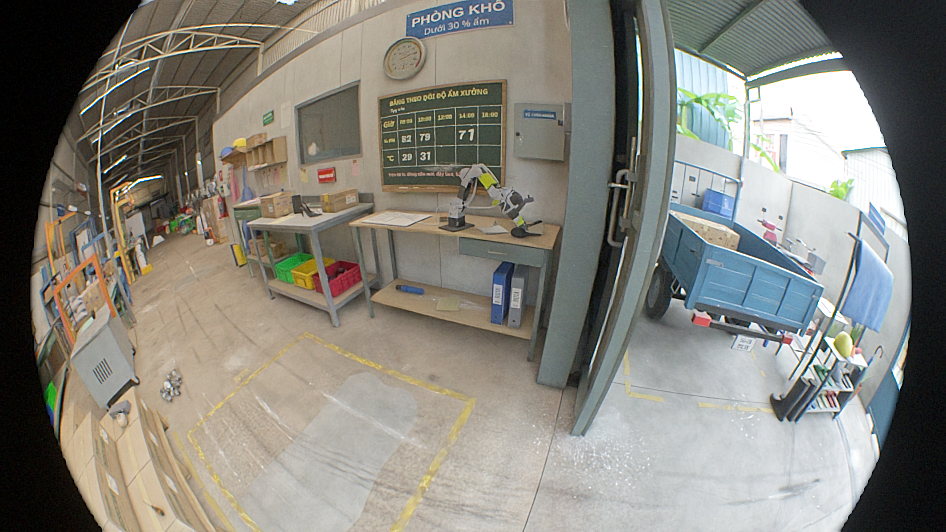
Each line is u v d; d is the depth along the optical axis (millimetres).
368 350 1828
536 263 1404
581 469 1056
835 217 1102
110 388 633
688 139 3025
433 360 1764
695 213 2235
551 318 1339
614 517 801
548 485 1004
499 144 1571
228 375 1442
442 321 2149
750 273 981
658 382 1486
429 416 1372
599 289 1955
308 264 2407
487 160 1650
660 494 837
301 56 1656
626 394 1439
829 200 1181
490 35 1213
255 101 2114
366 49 1489
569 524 816
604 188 968
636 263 752
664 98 491
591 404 1073
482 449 1197
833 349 573
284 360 1666
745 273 998
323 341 1887
